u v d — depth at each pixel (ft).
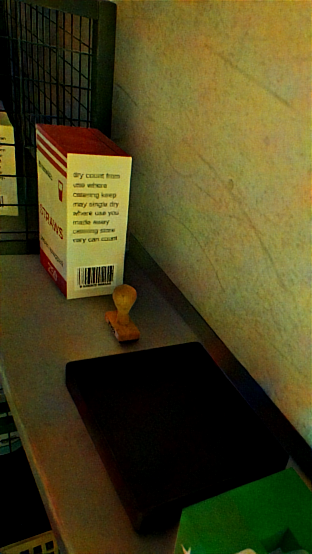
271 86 1.745
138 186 2.791
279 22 1.661
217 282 2.262
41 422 1.805
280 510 1.491
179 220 2.461
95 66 2.587
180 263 2.528
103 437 1.680
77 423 1.846
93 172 2.192
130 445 1.817
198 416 2.033
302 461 1.937
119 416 1.917
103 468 1.716
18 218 3.002
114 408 1.944
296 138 1.685
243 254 2.056
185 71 2.190
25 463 3.480
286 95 1.691
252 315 2.075
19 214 3.047
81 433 1.813
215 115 2.057
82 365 1.975
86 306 2.459
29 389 1.918
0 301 2.308
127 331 2.292
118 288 2.226
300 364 1.868
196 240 2.356
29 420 1.798
